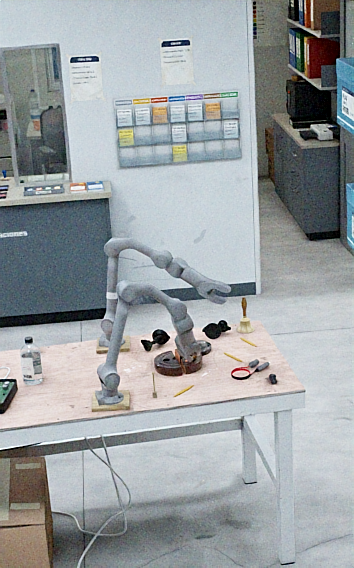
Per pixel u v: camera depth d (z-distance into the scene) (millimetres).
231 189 7093
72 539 4656
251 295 7376
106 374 3993
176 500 4909
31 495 4363
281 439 4171
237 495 4918
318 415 5623
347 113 2095
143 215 7103
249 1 6663
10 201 6679
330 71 8005
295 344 6528
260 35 10003
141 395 4134
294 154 8546
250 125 6961
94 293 6996
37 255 6866
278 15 9952
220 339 4613
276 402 4099
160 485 5043
